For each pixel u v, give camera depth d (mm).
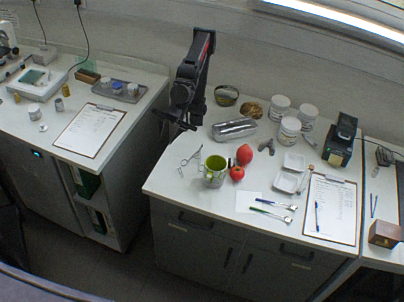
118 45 1804
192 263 1563
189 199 1193
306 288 1344
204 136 1438
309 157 1360
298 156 1340
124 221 1712
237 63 1596
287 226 1109
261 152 1376
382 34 1098
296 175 1285
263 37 1405
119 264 1884
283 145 1404
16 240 1733
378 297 1423
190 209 1189
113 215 1548
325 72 1431
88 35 1837
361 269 1831
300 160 1338
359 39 1241
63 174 1493
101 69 1812
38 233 1993
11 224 1811
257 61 1545
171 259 1624
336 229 1086
